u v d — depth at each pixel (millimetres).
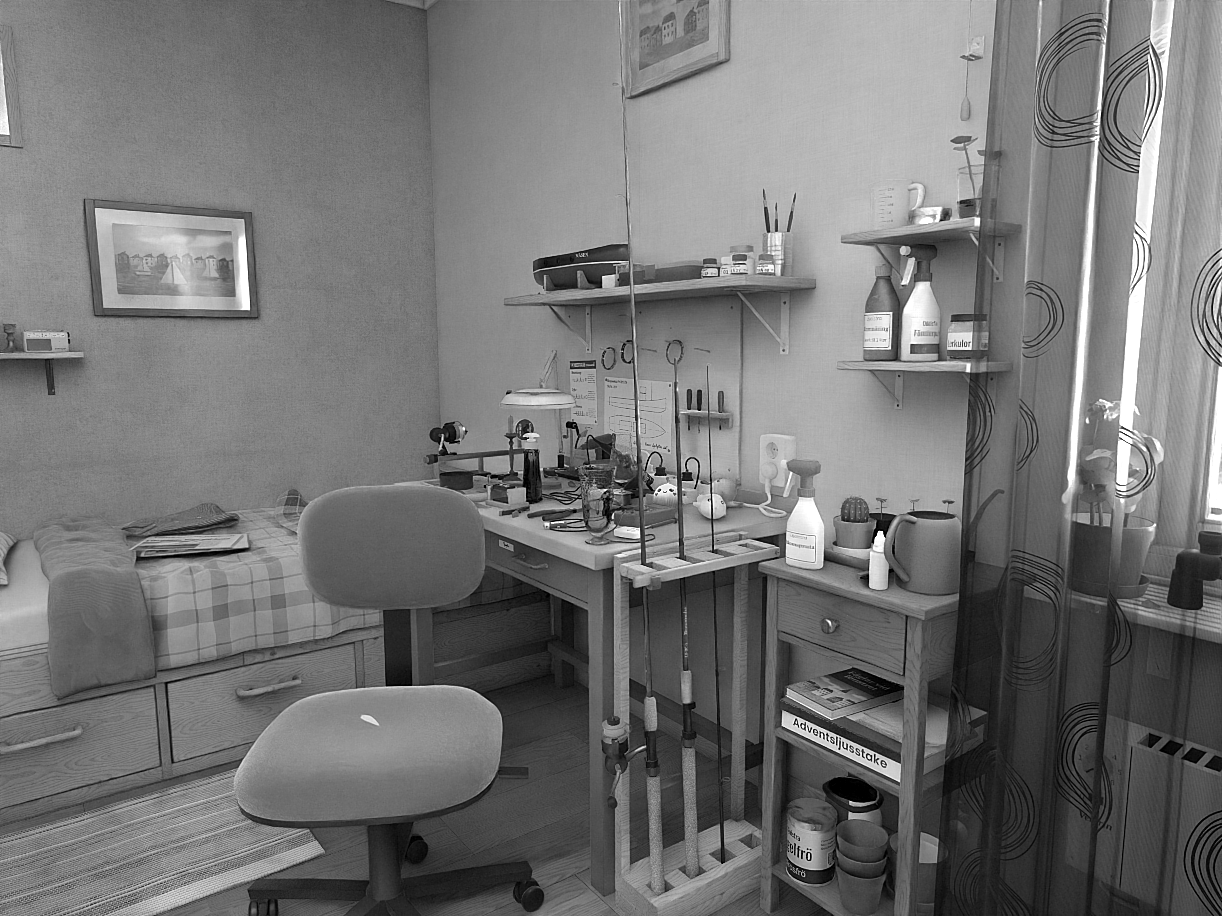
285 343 3168
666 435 2330
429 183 3431
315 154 3157
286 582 2306
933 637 1358
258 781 1343
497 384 3133
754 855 1743
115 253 2801
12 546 2606
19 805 2020
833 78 1790
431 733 1478
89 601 2001
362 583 1708
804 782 2031
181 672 2193
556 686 2794
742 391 2092
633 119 2349
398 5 3278
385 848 1530
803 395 1933
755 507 2024
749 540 1768
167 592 2133
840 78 1776
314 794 1314
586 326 2596
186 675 2201
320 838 1939
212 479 3070
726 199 2080
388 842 1531
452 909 1693
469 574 1736
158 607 2121
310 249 3184
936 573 1374
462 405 3390
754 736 2164
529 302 2460
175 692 2189
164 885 1763
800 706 1573
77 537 2370
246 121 3006
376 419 3409
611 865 1728
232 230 3003
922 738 1364
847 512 1616
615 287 2113
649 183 2316
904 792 1381
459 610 2655
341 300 3274
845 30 1756
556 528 1804
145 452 2932
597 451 2363
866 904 1505
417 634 2441
